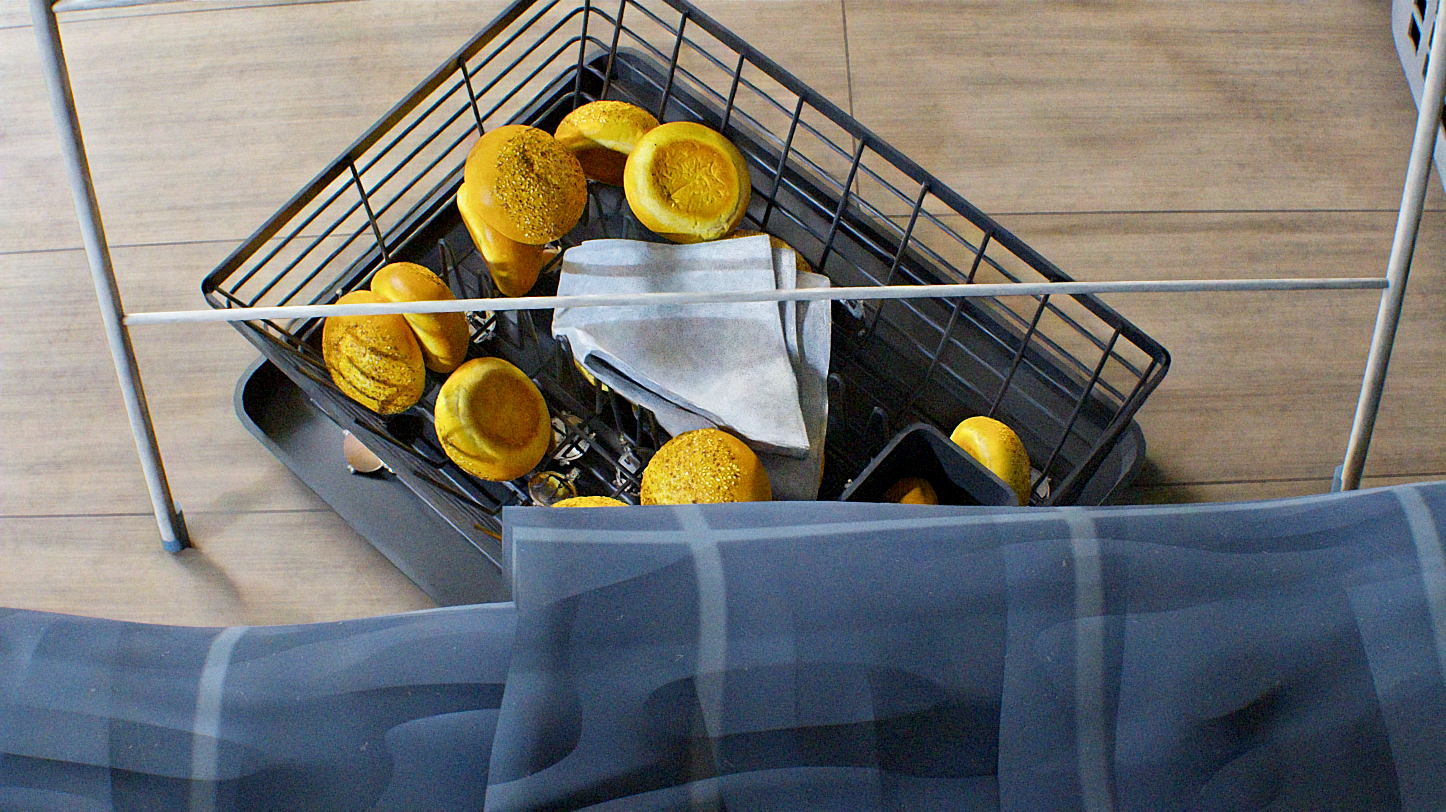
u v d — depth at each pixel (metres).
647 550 0.556
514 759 0.518
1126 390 1.213
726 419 1.119
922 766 0.520
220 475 1.197
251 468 1.199
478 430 1.135
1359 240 1.257
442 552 1.171
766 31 1.331
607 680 0.526
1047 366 1.197
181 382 1.225
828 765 0.520
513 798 0.515
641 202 1.170
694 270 1.162
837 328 1.230
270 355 1.064
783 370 1.143
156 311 1.247
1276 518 0.565
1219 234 1.260
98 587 1.166
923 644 0.532
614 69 1.305
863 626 0.534
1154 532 0.558
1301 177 1.278
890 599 0.539
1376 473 1.187
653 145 1.173
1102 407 1.184
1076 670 0.528
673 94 1.212
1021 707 0.525
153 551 1.176
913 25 1.332
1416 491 0.573
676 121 1.297
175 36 1.341
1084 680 0.526
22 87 1.326
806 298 1.055
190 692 0.551
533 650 0.528
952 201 1.103
